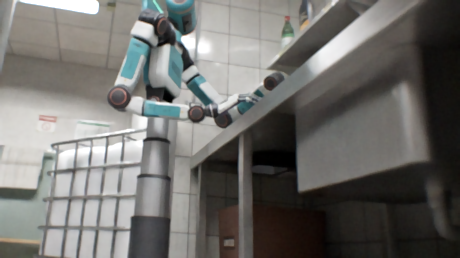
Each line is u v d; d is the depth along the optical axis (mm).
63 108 5181
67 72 5332
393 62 907
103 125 5212
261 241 1700
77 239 2812
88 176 2909
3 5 2334
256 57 2462
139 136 4846
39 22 4469
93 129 5171
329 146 1116
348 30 881
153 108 1592
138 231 1538
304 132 1257
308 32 1979
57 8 4184
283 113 1358
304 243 1734
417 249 1503
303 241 1735
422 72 865
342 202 2004
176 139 2207
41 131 5041
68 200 2962
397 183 1015
